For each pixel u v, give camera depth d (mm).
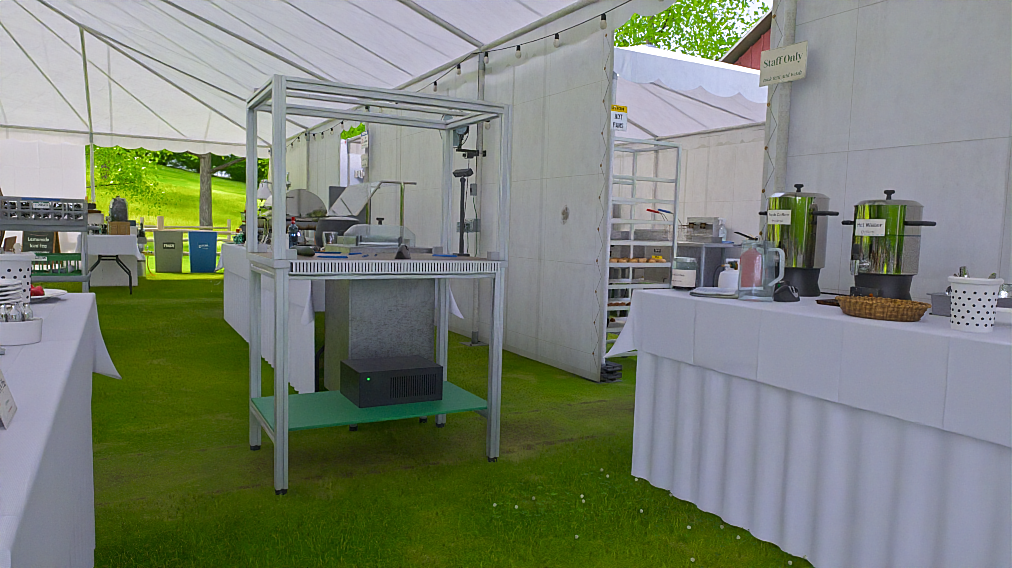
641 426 2745
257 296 2958
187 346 5418
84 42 9806
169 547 2101
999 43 2398
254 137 2907
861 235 2385
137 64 10520
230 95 10576
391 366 2994
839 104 2933
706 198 7839
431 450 3081
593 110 4460
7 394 792
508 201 2859
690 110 7452
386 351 3353
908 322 1926
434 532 2257
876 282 2363
